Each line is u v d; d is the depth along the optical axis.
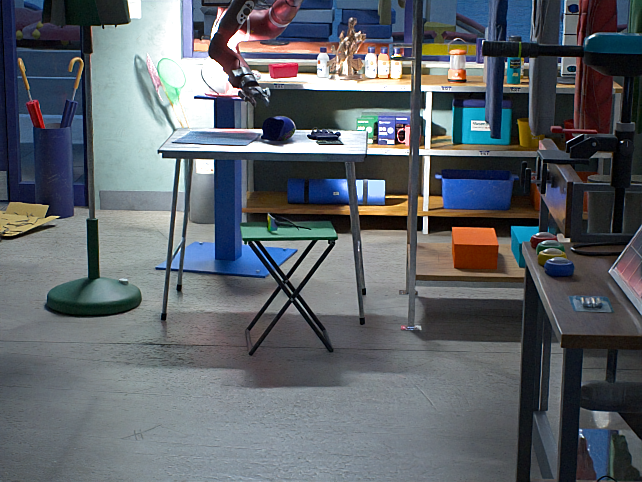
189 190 5.916
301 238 5.095
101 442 4.323
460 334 5.452
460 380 4.923
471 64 7.302
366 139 5.674
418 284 5.469
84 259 6.536
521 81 7.111
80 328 5.477
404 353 5.213
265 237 5.084
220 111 6.342
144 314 5.672
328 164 7.487
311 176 7.506
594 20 5.239
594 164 7.425
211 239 6.952
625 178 3.818
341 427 4.468
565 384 2.796
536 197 7.090
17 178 7.661
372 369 5.029
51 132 7.248
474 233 5.722
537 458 4.206
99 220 7.341
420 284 5.469
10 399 4.688
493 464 4.185
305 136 5.735
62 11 5.390
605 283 3.149
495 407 4.661
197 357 5.142
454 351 5.243
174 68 6.929
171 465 4.151
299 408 4.632
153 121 7.474
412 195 5.386
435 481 4.056
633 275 3.046
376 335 5.427
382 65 7.142
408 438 4.381
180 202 7.564
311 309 5.767
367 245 6.863
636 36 3.713
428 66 7.313
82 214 7.478
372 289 6.077
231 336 5.395
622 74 3.743
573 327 2.816
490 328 5.534
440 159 7.455
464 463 4.190
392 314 5.709
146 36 7.370
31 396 4.718
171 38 7.367
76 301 5.647
